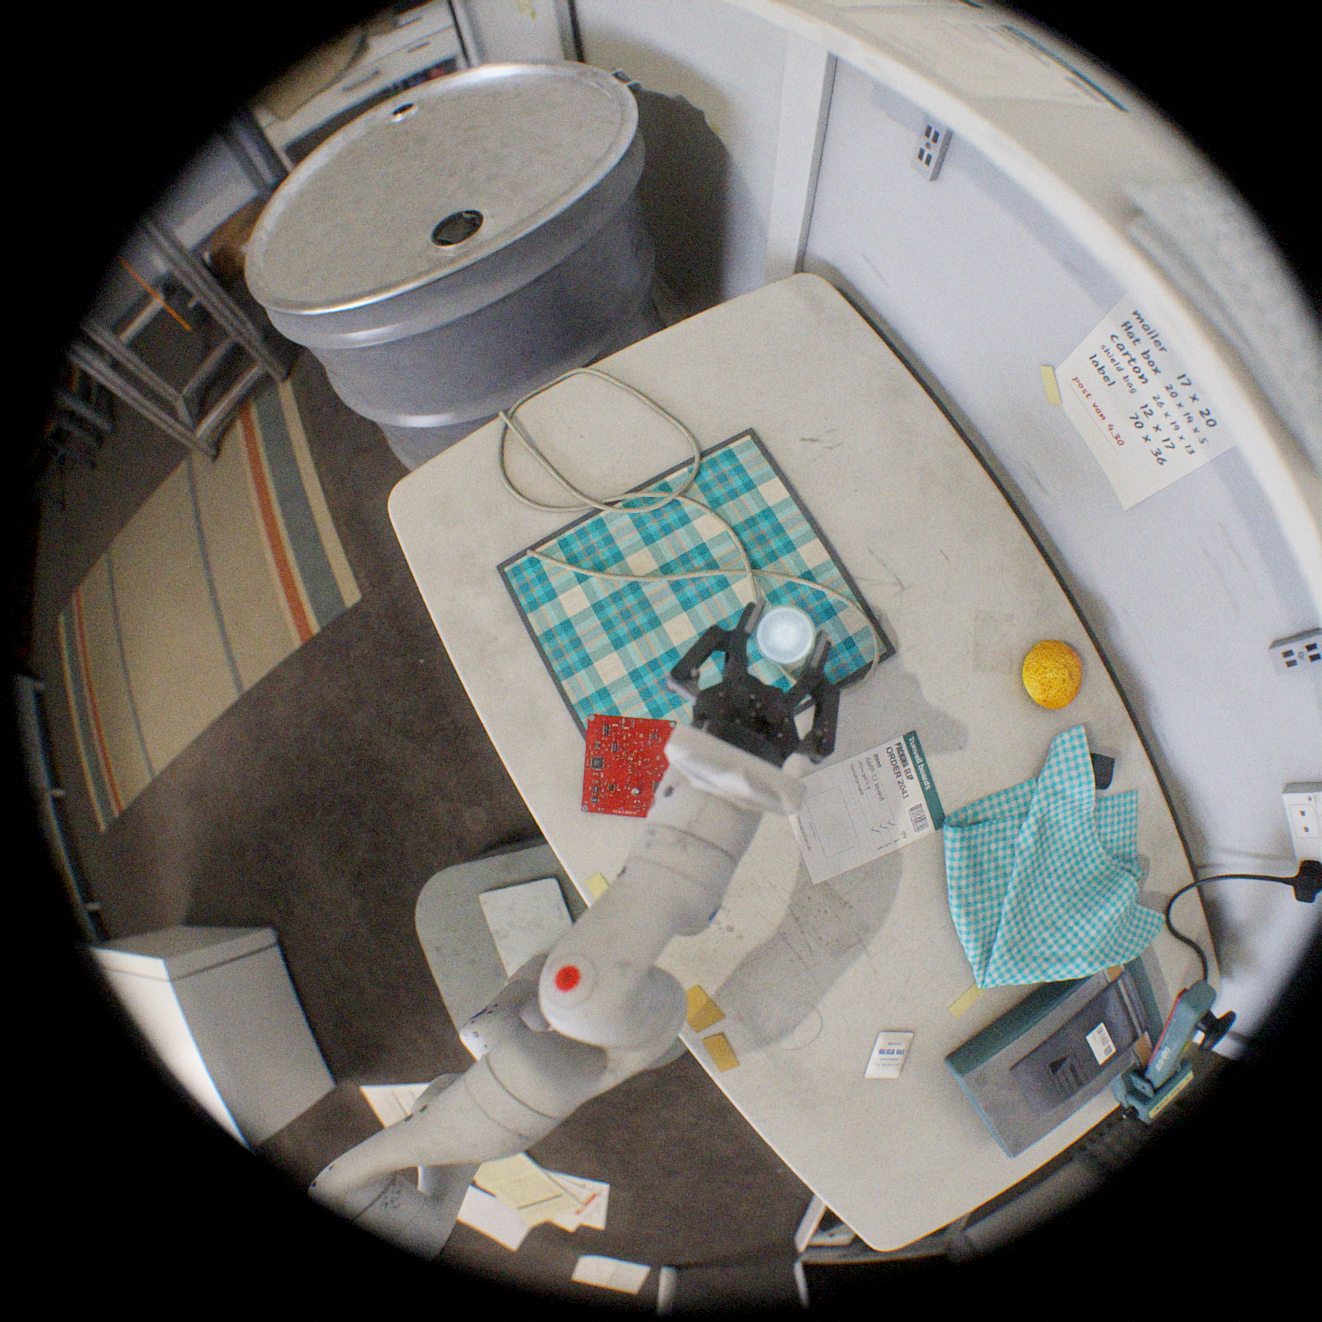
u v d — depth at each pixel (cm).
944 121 19.2
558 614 62.1
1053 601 62.2
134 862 124.5
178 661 137.1
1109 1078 44.7
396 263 61.3
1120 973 47.7
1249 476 32.9
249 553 143.0
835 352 68.3
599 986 31.1
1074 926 51.3
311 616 139.0
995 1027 50.9
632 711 60.2
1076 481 55.4
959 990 54.1
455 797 130.7
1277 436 14.4
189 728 133.2
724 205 97.5
